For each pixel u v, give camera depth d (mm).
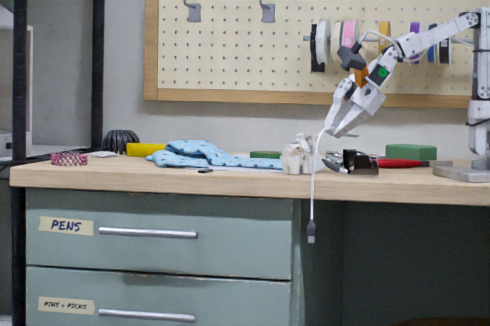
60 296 2003
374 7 2386
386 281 2428
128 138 2333
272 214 1915
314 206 2054
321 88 2420
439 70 2366
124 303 1979
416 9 2393
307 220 1988
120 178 1945
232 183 1905
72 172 1962
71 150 2550
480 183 1852
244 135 2486
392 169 2095
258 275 1927
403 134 2415
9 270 2619
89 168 1994
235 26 2449
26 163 2118
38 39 2570
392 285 2426
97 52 2500
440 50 2263
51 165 2040
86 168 1993
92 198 1979
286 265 1916
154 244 1961
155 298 1967
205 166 2015
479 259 2385
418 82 2377
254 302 1931
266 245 1921
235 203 1927
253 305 1932
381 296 2432
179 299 1958
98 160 2172
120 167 2026
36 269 2009
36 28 2569
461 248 2391
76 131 2564
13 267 2129
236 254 1932
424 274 2411
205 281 1946
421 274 2412
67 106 2565
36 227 2004
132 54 2526
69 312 2000
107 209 1974
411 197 1846
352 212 2434
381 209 2421
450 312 2404
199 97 2471
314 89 2423
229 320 1942
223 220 1933
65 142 2571
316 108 2450
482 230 2380
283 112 2465
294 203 1926
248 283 1931
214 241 1939
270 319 1927
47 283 2006
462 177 1881
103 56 2514
